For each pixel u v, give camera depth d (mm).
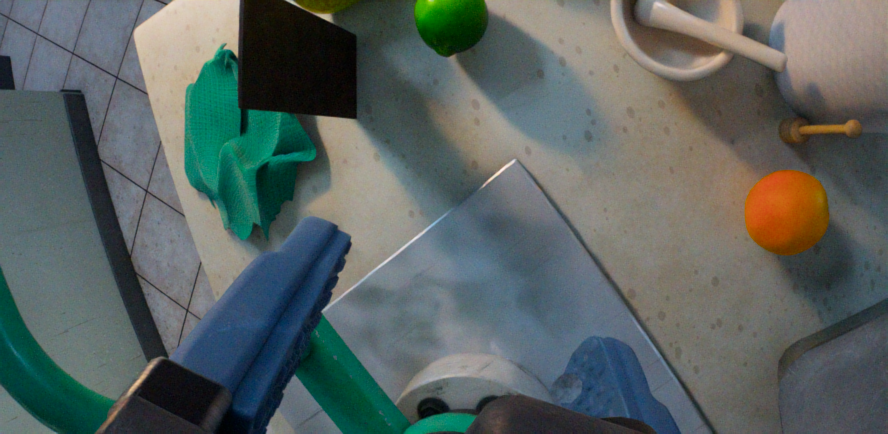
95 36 1594
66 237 1435
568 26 385
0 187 1226
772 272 370
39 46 1683
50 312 1294
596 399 96
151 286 1668
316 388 366
